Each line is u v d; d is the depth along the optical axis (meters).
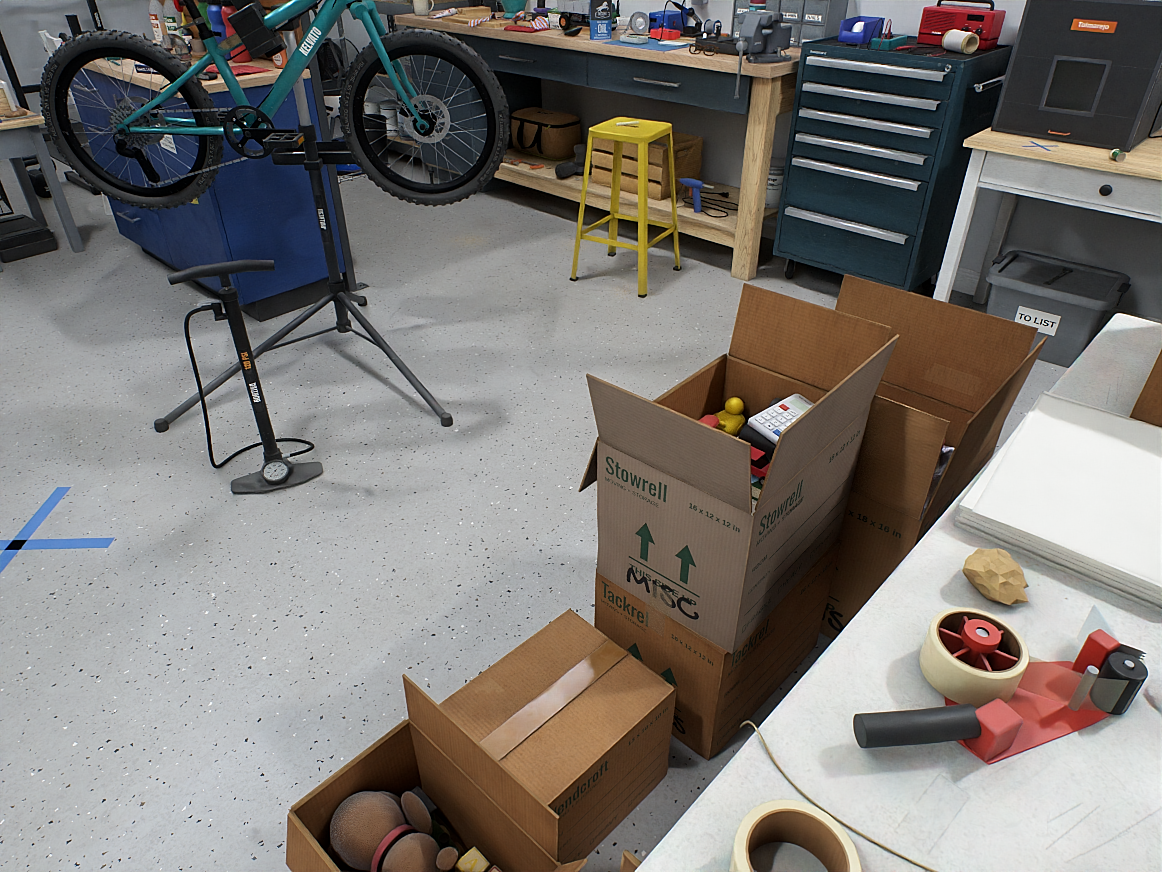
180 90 2.276
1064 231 3.083
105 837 1.439
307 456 2.428
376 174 2.419
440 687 1.712
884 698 0.805
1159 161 2.390
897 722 0.730
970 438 1.493
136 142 2.331
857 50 2.877
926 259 3.133
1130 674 0.758
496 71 4.337
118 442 2.492
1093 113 2.488
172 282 1.962
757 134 3.206
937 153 2.834
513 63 3.941
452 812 1.395
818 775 0.734
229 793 1.509
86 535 2.126
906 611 0.904
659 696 1.374
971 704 0.748
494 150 2.393
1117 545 0.944
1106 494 1.025
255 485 2.288
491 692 1.382
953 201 3.105
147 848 1.422
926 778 0.731
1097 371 1.364
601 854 1.412
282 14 2.170
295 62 2.232
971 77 2.750
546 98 4.651
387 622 1.867
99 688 1.712
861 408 1.412
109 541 2.105
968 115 2.868
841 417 1.328
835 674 0.830
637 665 1.430
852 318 1.437
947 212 3.103
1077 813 0.703
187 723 1.638
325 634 1.837
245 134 2.288
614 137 3.155
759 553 1.289
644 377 2.828
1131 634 0.875
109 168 3.483
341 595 1.940
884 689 0.814
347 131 2.344
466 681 1.725
